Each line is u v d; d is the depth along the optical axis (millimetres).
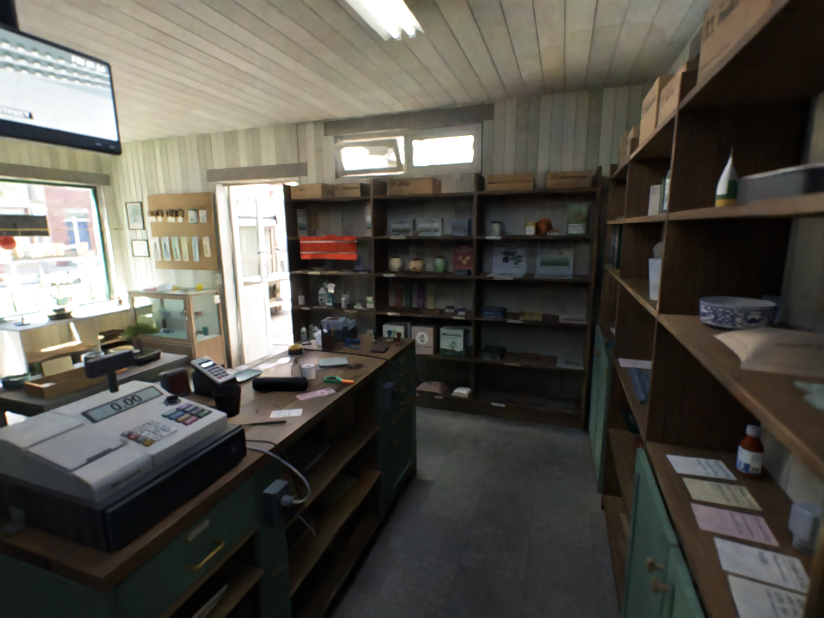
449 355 3614
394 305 4026
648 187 2040
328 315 4296
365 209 3784
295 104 3470
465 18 2080
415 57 2547
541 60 2616
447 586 1896
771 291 1179
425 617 1746
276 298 7876
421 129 3768
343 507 1888
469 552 2093
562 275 3334
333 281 4206
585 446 3087
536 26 2198
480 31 2240
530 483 2650
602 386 2512
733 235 1186
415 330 3692
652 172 2024
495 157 3514
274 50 2423
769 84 964
